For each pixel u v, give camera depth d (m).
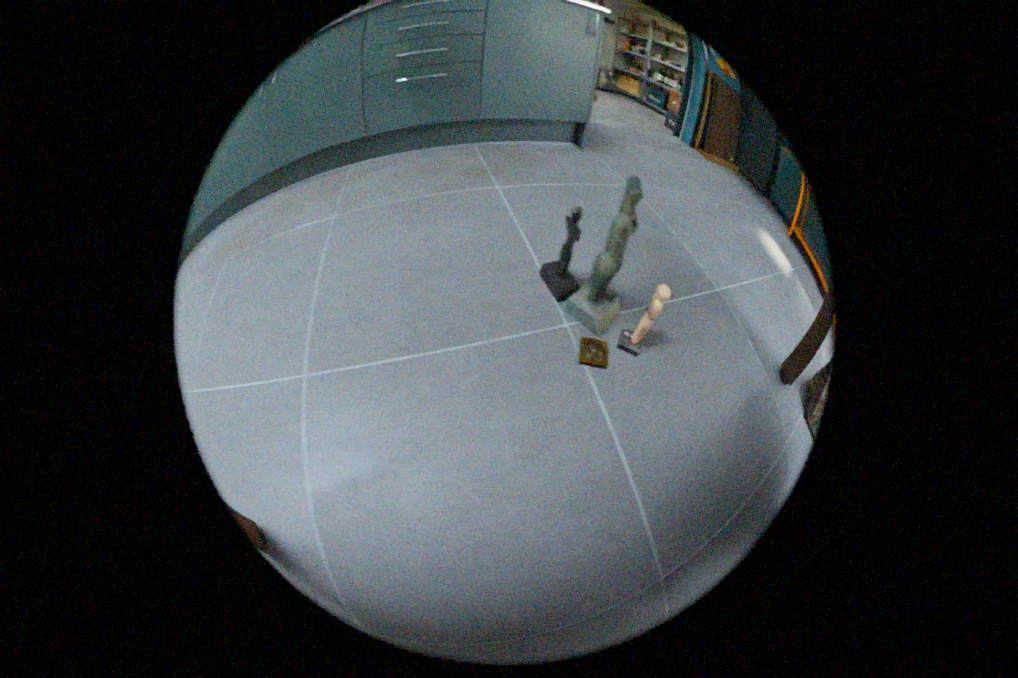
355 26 0.503
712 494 0.415
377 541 0.359
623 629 0.229
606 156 1.329
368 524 0.375
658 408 0.544
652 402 0.552
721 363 0.617
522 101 1.075
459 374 0.569
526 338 0.630
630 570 0.340
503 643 0.239
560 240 0.838
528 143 1.317
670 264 0.829
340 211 0.890
